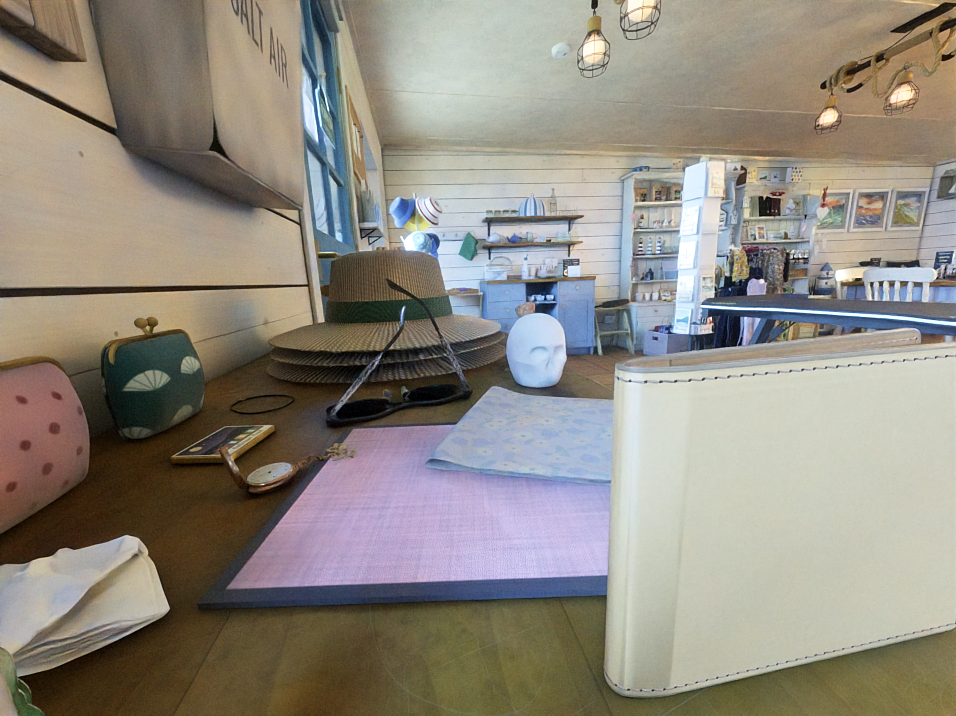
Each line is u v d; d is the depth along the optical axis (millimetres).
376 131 3671
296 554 159
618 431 89
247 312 630
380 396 388
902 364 92
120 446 289
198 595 143
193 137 385
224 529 182
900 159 4891
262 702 105
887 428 95
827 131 3914
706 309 1923
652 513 90
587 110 3351
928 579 109
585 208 4558
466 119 3501
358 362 435
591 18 1728
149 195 414
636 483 89
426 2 2032
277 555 159
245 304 625
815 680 105
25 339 273
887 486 99
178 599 142
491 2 2039
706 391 84
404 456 244
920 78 2888
